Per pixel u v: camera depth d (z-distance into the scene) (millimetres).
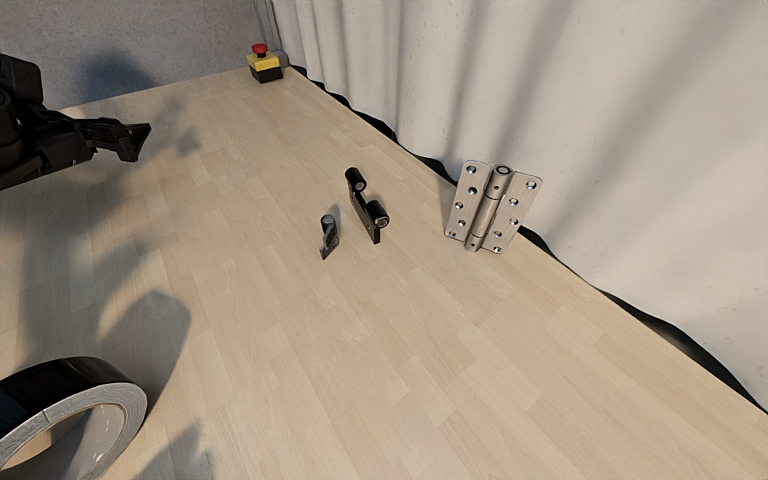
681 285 312
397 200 491
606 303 367
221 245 429
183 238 438
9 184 317
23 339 338
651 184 283
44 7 895
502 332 343
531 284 385
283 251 421
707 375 312
